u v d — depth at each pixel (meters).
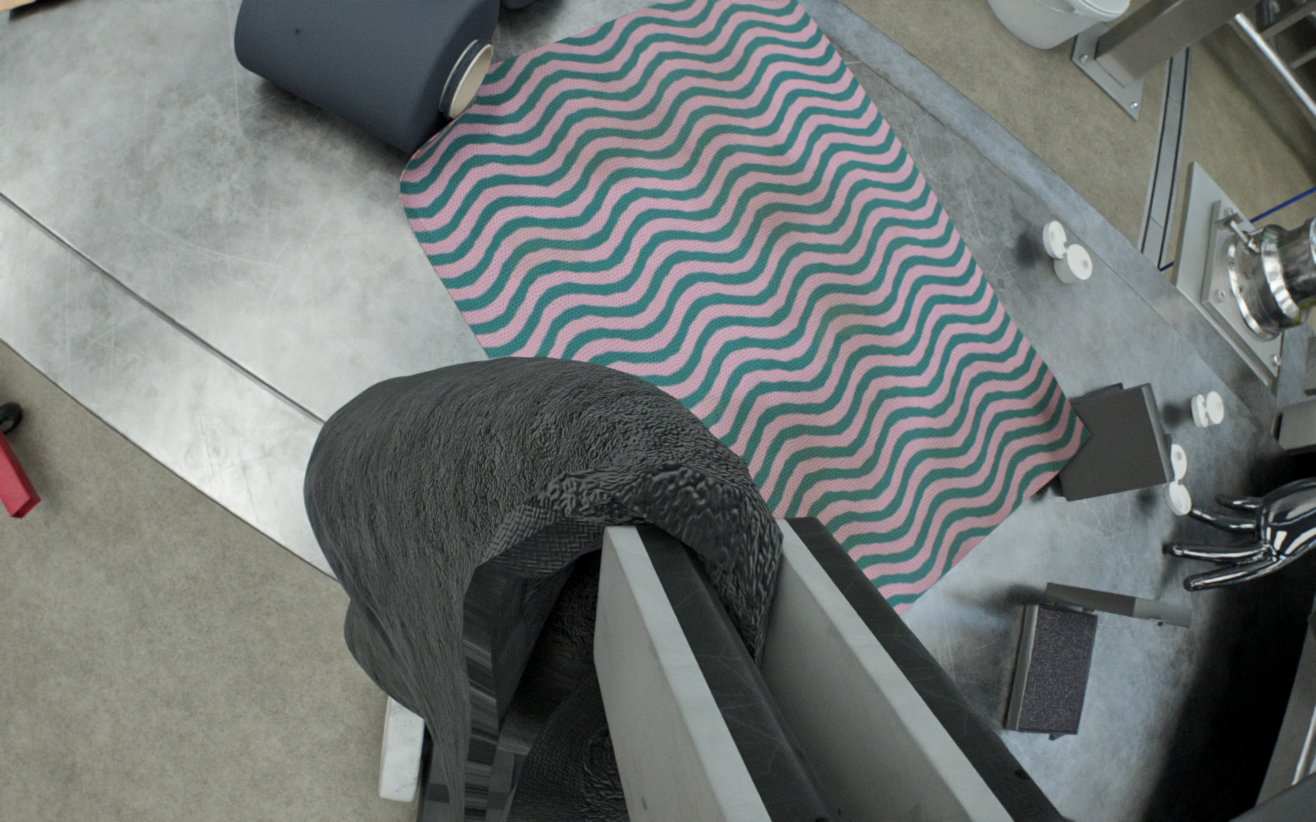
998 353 0.575
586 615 0.128
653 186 0.515
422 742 1.027
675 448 0.102
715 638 0.074
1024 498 0.557
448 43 0.389
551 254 0.488
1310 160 2.354
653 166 0.518
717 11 0.556
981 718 0.064
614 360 0.488
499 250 0.479
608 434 0.115
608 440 0.114
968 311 0.573
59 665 1.040
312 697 1.164
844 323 0.539
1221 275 0.710
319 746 1.153
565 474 0.094
